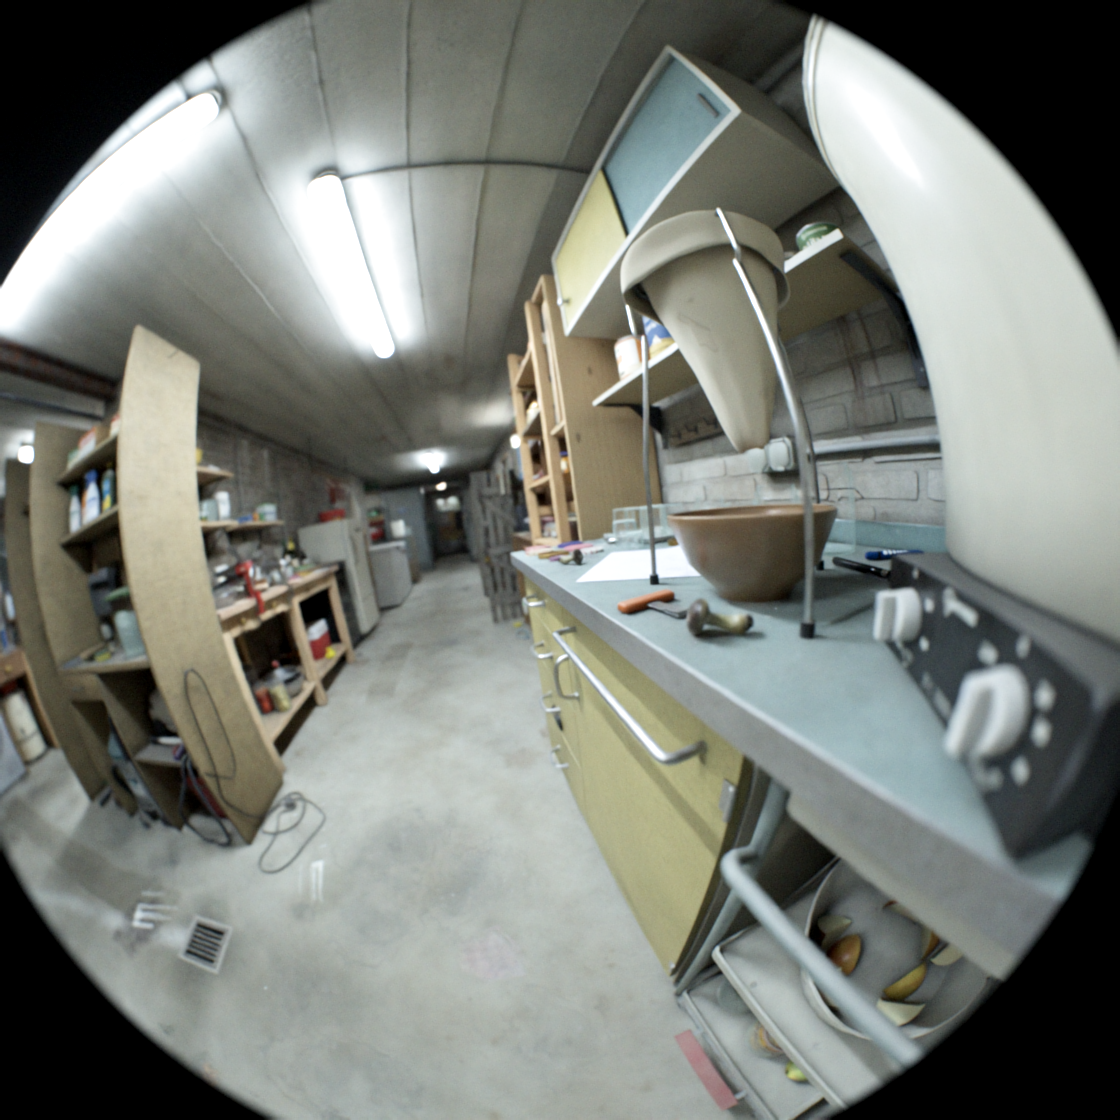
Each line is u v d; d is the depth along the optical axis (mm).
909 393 334
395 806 1060
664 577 506
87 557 639
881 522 452
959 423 83
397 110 266
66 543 483
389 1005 298
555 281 1045
